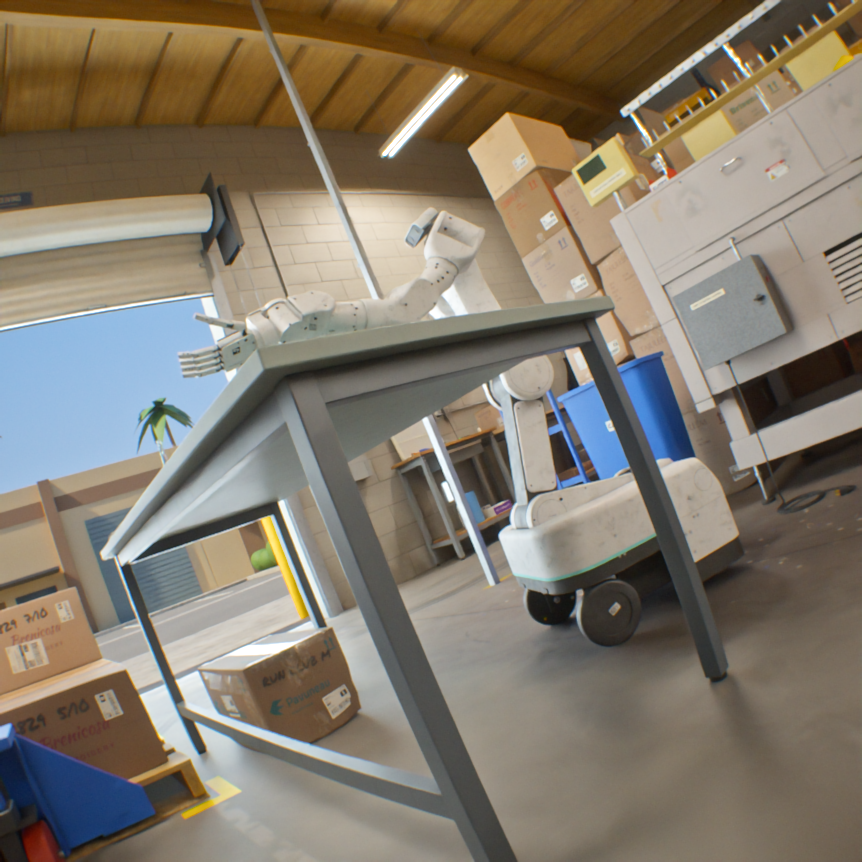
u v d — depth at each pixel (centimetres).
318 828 107.8
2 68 329.4
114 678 145.1
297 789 132.6
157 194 456.1
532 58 587.7
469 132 707.0
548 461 176.5
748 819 61.6
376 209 595.8
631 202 275.5
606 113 698.1
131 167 448.4
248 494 175.4
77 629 202.7
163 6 337.4
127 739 140.3
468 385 137.9
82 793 121.4
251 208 507.1
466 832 66.2
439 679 187.0
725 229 198.6
